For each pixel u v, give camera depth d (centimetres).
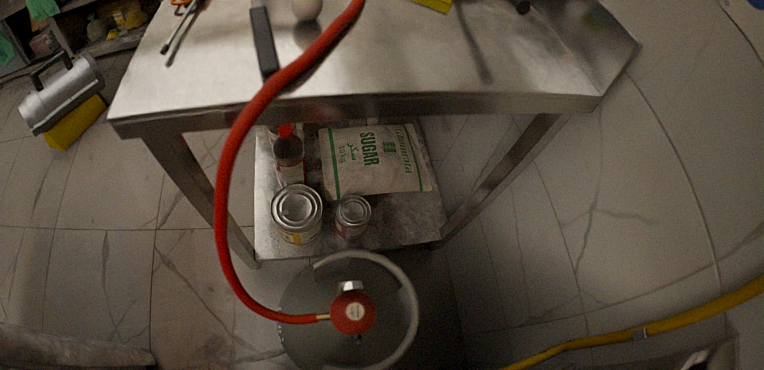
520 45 40.3
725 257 13.6
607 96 36.6
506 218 69.7
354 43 37.2
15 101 145.2
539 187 56.9
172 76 33.4
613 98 35.3
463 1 46.1
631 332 26.4
